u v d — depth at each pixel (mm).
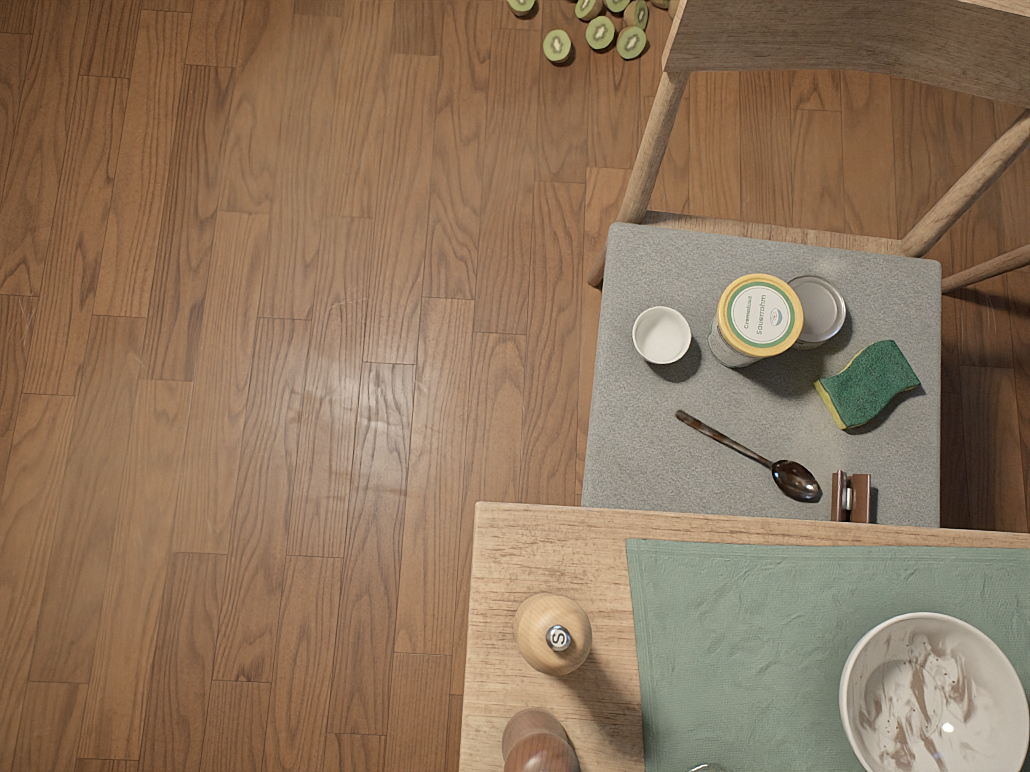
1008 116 1712
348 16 1739
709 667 753
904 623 721
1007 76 867
